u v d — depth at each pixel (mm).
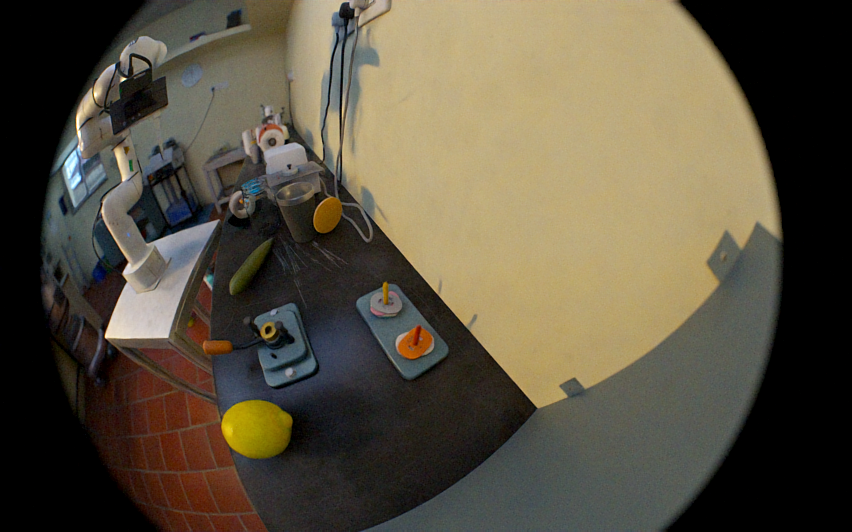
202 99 1211
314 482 144
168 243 403
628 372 102
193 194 1847
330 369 263
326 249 437
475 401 244
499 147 175
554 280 174
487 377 270
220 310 294
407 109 262
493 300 258
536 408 229
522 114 140
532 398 236
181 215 1580
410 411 232
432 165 268
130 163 161
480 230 239
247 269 331
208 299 1113
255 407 157
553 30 72
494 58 129
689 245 56
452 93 189
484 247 243
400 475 168
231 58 1106
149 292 267
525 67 113
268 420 151
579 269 147
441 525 80
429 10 139
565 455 85
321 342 291
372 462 178
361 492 145
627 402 74
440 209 289
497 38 113
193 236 437
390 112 299
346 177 608
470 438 206
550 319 188
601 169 105
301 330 283
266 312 311
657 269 83
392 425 217
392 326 306
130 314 201
